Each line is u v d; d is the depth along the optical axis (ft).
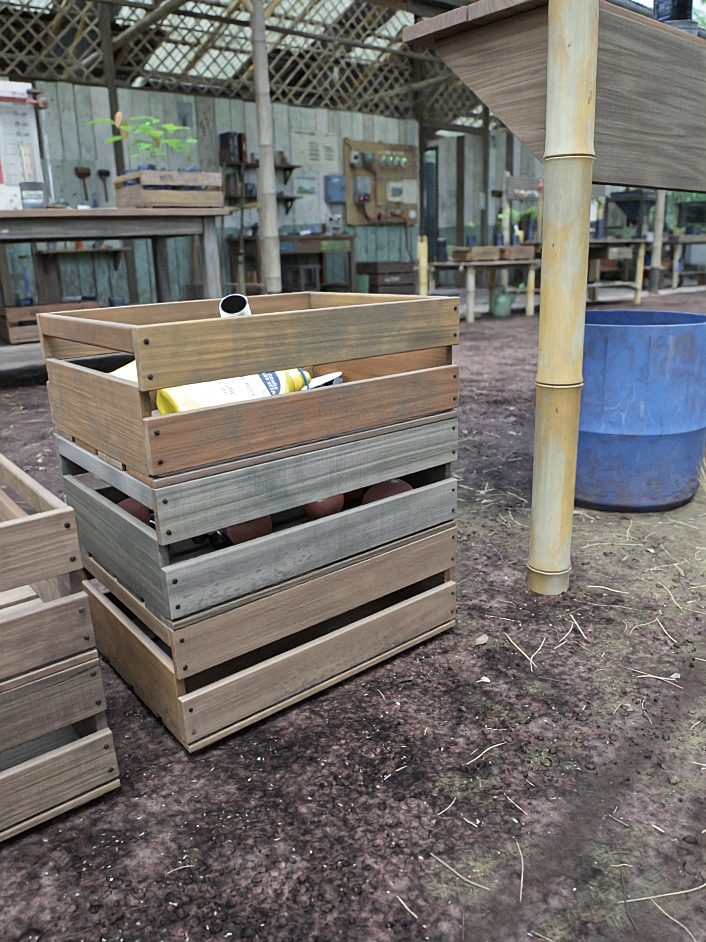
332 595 2.895
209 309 3.426
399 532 3.068
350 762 2.601
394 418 2.903
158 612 2.529
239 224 25.267
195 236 23.923
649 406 4.655
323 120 26.504
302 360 2.554
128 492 2.498
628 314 5.636
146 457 2.299
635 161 3.698
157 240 13.242
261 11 14.876
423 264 18.533
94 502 2.842
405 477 3.461
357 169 27.769
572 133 3.139
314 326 2.555
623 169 3.644
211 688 2.616
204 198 11.561
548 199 3.286
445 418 3.096
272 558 2.658
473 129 31.452
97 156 21.703
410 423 2.967
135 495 2.448
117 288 23.021
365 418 2.803
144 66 29.466
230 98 24.035
